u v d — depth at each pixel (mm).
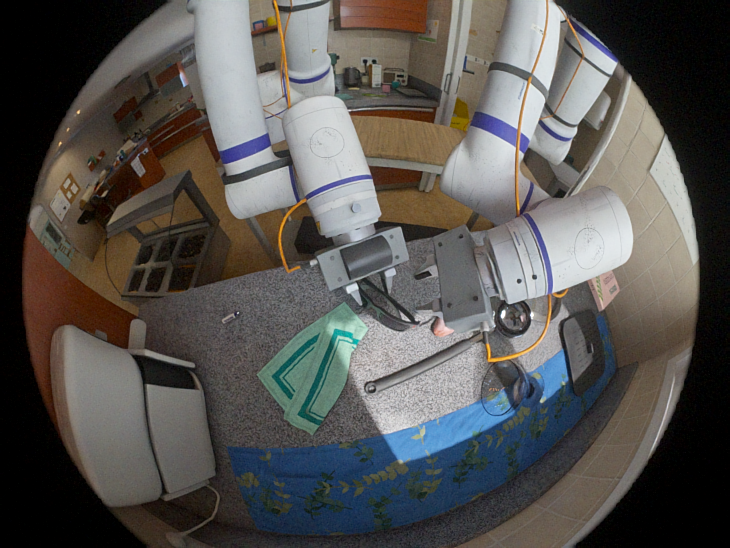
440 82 900
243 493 224
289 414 309
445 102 1012
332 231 266
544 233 153
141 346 250
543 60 82
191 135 2841
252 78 196
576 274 140
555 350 343
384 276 318
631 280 251
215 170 2134
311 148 224
